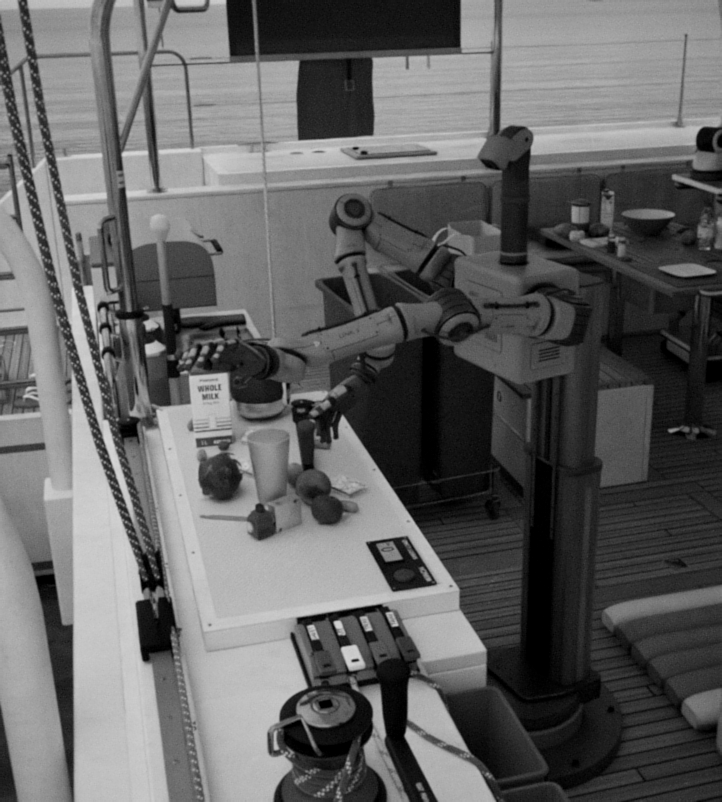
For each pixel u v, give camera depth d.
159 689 1.627
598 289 2.394
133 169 6.398
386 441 3.688
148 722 1.587
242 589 1.911
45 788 1.822
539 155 6.240
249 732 1.606
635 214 5.185
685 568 3.586
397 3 5.573
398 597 1.875
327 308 3.840
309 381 5.439
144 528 1.681
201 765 1.495
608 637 3.213
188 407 2.783
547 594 2.700
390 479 3.749
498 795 1.508
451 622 1.875
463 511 4.023
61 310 1.526
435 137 6.932
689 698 2.812
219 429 2.520
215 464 2.229
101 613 2.263
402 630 1.758
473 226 5.444
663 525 3.879
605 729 2.740
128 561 2.049
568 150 6.350
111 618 2.243
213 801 1.469
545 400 2.554
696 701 2.788
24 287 3.328
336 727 1.373
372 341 1.978
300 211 5.831
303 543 2.068
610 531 3.845
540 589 2.724
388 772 1.515
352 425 3.787
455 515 3.994
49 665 1.784
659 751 2.725
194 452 2.500
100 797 1.737
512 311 2.088
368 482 2.322
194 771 1.411
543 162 6.261
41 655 1.753
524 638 2.839
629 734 2.791
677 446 4.549
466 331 2.037
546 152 6.297
